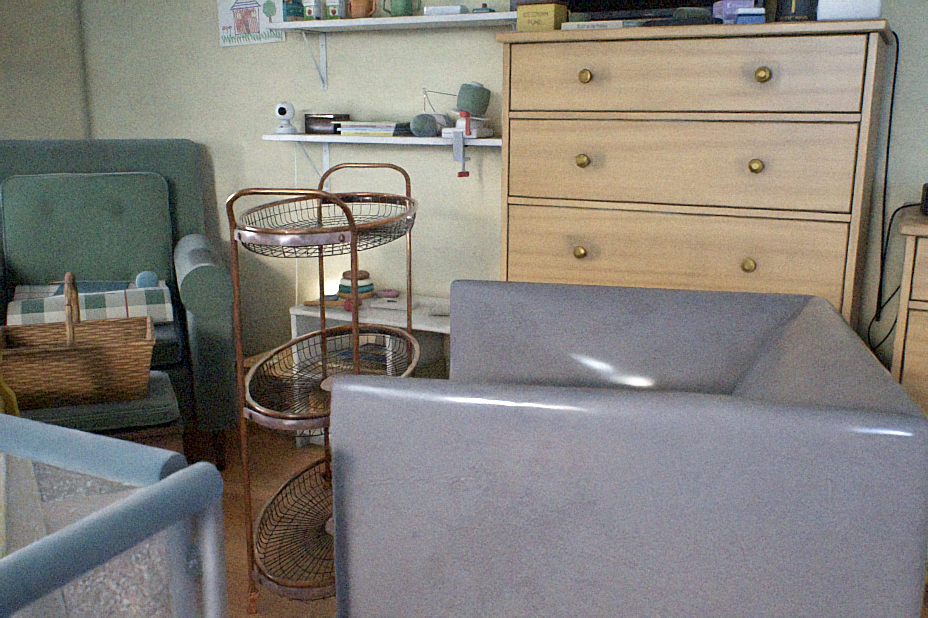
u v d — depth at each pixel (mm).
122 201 2949
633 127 2060
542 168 2176
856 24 1808
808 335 1371
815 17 2123
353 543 1142
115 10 3310
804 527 1006
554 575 1085
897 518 983
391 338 2449
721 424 1005
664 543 1046
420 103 2837
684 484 1027
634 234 2108
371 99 2911
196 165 3121
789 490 1002
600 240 2148
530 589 1096
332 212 3065
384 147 2925
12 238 2848
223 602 879
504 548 1091
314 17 2814
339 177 3024
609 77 2061
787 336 1422
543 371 1624
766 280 1997
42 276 2871
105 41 3361
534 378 1632
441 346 2903
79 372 2045
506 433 1062
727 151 1979
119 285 2809
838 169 1888
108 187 2932
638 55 2023
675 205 2055
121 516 748
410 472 1100
